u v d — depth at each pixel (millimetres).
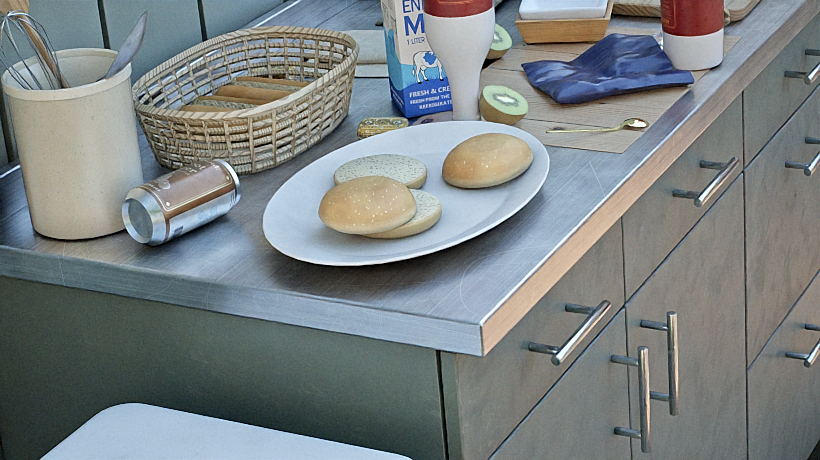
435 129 2219
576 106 2314
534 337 2017
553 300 2050
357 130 2259
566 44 2526
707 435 2582
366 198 1957
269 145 2193
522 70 2447
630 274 2247
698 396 2527
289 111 2192
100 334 2064
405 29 2280
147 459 1847
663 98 2315
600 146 2191
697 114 2280
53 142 2020
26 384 2151
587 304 2138
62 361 2108
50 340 2104
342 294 1894
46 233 2077
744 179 2592
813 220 2915
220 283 1946
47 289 2075
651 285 2315
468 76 2236
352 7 2754
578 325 2122
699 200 2310
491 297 1861
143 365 2053
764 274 2723
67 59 2116
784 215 2775
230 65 2503
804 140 2818
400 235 1970
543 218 2022
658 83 2320
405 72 2300
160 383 2051
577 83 2309
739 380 2680
